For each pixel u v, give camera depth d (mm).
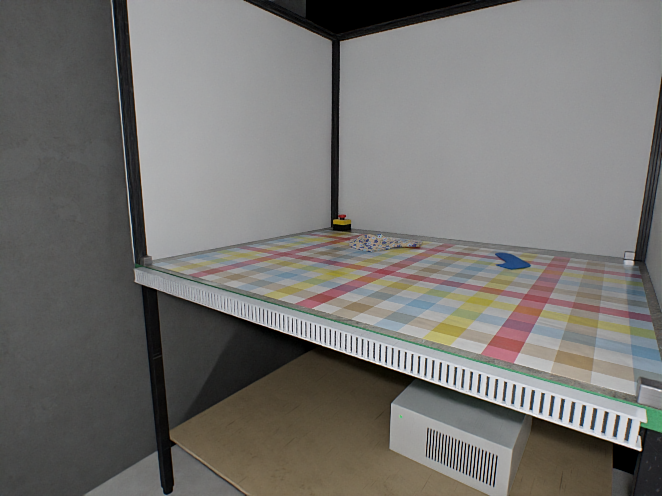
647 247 1305
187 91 1330
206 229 1461
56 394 1288
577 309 848
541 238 1530
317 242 1638
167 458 1386
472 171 1649
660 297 880
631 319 790
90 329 1356
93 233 1328
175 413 1686
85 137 1272
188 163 1366
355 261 1294
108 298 1395
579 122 1398
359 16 1891
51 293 1244
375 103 1871
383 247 1516
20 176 1141
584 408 514
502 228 1612
